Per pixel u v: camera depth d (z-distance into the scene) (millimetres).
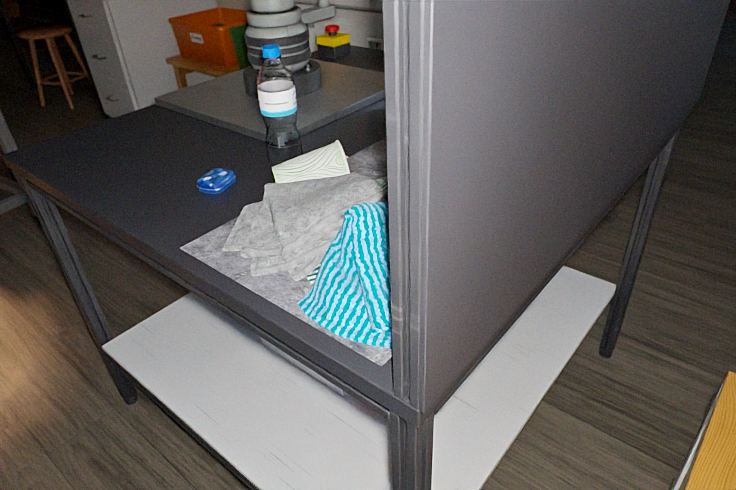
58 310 1785
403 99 339
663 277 1773
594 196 695
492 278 502
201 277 674
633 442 1268
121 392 1407
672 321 1599
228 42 2639
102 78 3062
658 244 1930
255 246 689
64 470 1281
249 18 1124
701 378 1416
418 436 535
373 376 524
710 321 1591
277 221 697
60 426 1389
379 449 1027
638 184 2304
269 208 756
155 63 2956
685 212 2099
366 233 602
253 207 786
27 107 3593
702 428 895
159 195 864
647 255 1878
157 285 1873
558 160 536
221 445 1052
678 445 1256
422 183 354
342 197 675
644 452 1245
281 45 1123
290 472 995
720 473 720
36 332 1699
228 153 990
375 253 604
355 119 1102
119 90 2992
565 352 1211
